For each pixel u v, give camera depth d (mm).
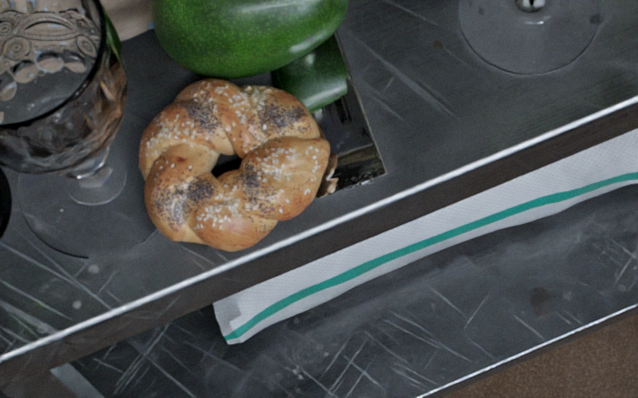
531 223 1300
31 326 668
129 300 671
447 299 1278
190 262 676
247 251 677
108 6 709
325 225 681
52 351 678
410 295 1280
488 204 1219
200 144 663
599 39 709
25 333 667
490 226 1242
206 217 650
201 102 665
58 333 667
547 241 1294
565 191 1233
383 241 1208
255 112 663
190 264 676
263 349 1267
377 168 678
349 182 678
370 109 700
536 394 1475
